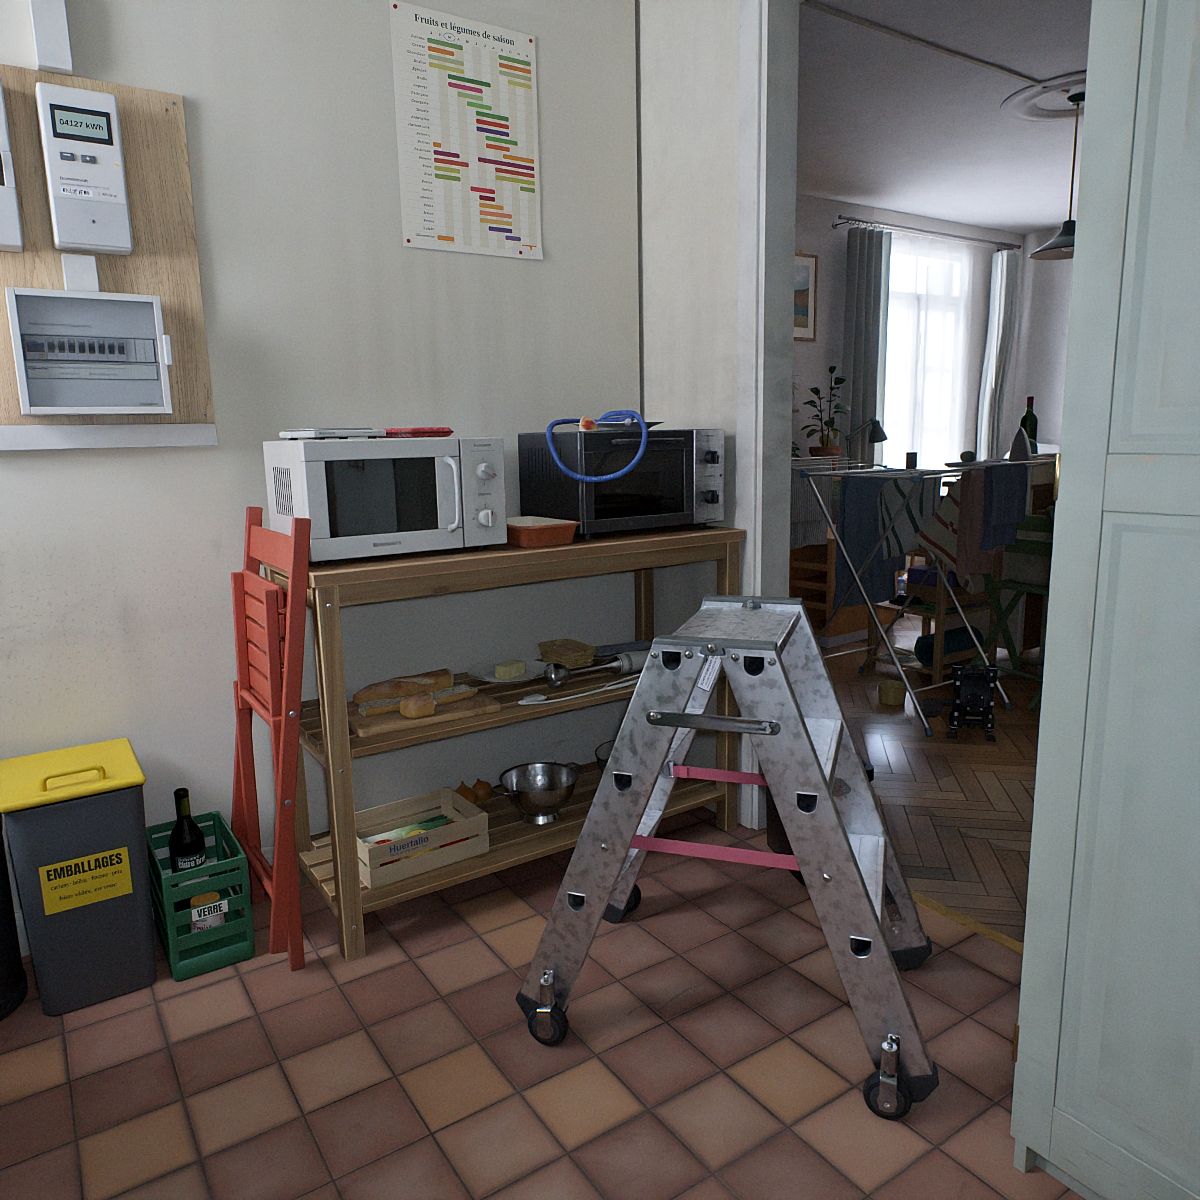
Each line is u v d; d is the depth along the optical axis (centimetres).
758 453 231.5
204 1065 160.5
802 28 342.5
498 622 252.3
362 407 222.2
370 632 231.6
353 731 196.3
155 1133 144.9
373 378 222.7
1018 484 308.4
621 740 152.2
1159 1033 112.5
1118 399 107.3
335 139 209.8
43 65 173.8
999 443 720.7
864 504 358.1
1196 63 96.8
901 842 240.9
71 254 180.1
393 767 240.5
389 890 198.2
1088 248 108.2
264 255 204.7
